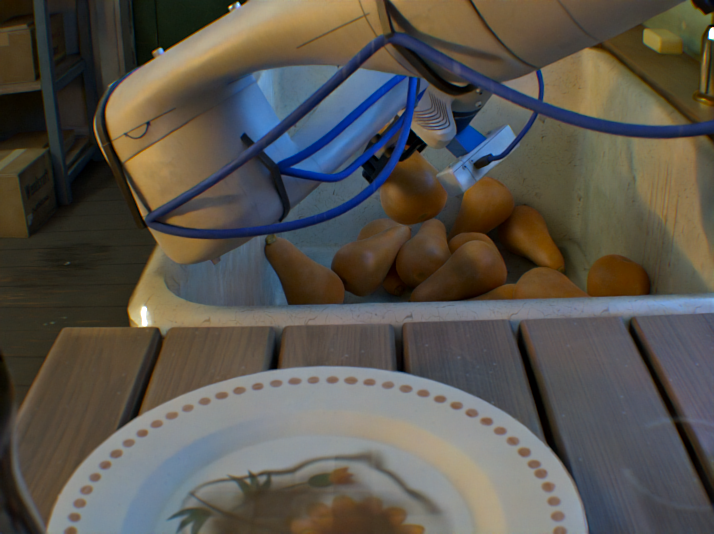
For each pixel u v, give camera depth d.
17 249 2.730
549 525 0.292
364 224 1.190
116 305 2.371
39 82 2.900
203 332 0.449
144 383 0.417
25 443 0.362
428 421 0.353
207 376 0.412
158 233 0.445
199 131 0.416
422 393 0.369
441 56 0.318
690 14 1.025
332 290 0.984
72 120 3.468
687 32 1.044
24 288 2.475
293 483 0.328
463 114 0.751
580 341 0.432
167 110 0.409
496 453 0.332
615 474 0.337
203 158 0.419
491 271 0.963
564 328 0.444
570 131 1.129
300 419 0.361
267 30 0.366
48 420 0.378
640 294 0.857
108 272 2.559
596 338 0.434
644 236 0.892
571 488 0.307
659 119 0.823
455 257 0.983
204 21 3.459
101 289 2.460
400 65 0.352
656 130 0.281
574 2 0.301
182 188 0.422
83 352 0.432
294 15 0.355
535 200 1.175
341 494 0.322
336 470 0.335
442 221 1.188
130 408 0.391
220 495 0.322
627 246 0.956
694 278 0.744
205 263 0.608
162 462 0.332
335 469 0.336
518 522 0.296
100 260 2.636
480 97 0.727
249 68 0.389
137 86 0.410
